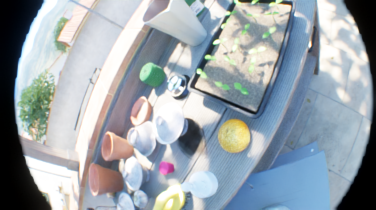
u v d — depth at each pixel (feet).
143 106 1.972
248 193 1.480
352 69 2.404
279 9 1.065
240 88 1.008
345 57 2.584
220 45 1.349
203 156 1.276
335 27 2.846
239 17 1.312
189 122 1.472
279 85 1.062
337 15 2.789
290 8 1.000
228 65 1.235
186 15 1.363
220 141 1.120
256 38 1.142
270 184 1.375
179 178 1.345
